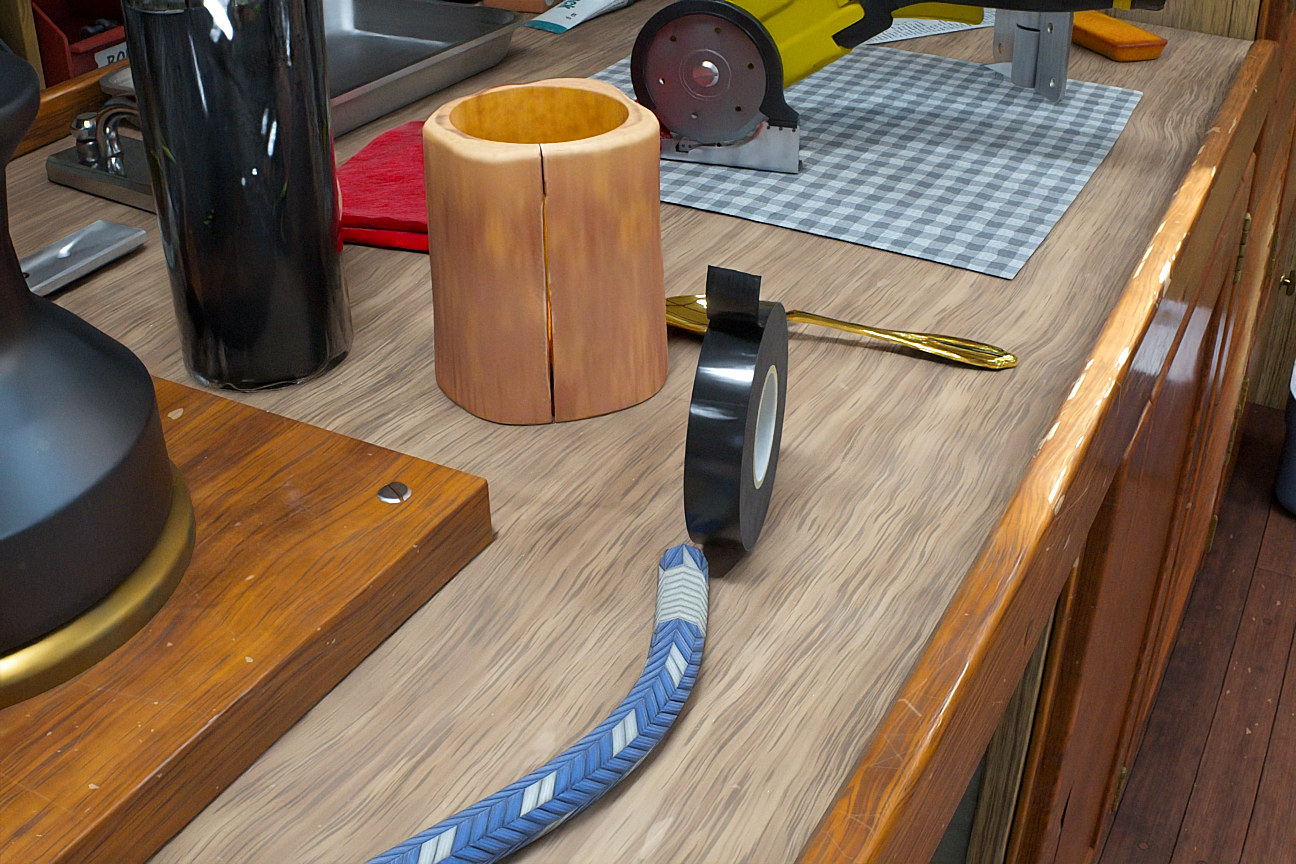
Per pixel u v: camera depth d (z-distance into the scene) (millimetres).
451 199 455
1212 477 1410
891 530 431
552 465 464
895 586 407
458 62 798
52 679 335
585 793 327
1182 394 850
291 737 355
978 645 358
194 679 340
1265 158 1031
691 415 382
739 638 389
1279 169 1269
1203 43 905
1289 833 1457
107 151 685
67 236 609
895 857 319
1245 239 959
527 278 459
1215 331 940
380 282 584
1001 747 659
